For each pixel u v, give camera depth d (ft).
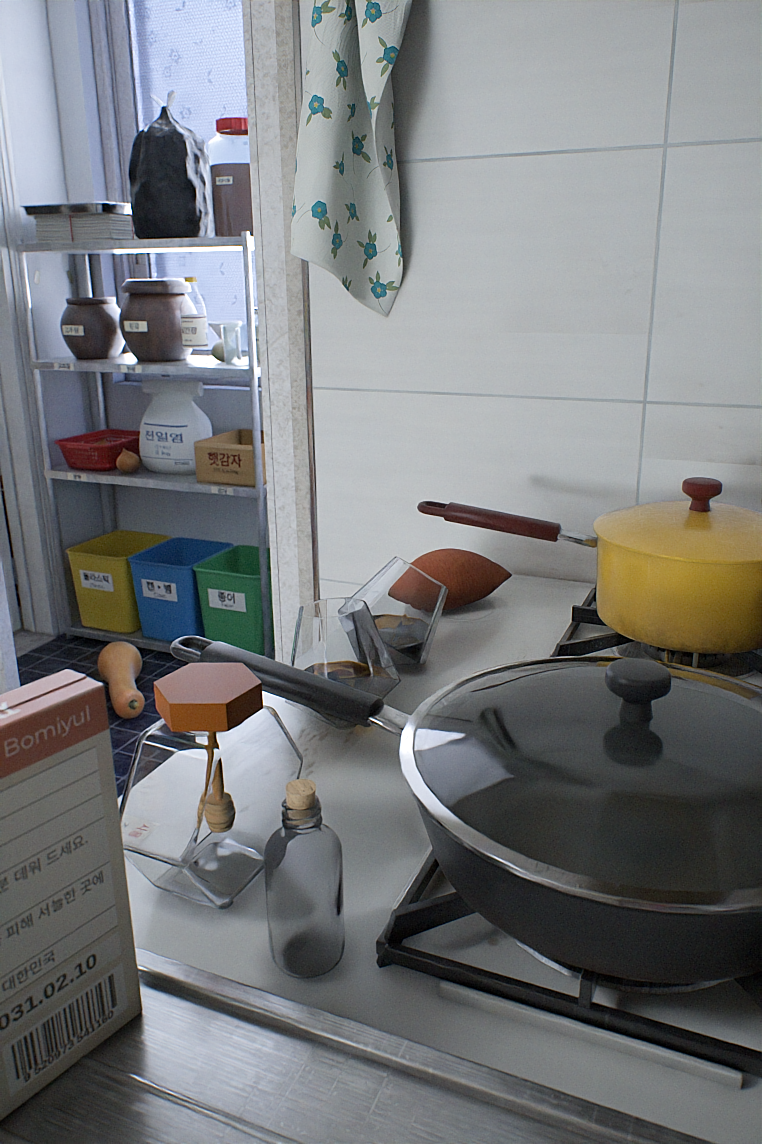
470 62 3.039
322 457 3.707
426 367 3.415
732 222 2.867
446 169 3.173
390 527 3.676
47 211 8.529
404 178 3.241
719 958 1.283
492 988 1.430
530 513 3.419
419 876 1.673
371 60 2.954
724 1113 1.247
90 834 1.201
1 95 8.459
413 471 3.562
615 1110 1.155
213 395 9.444
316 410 3.655
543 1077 1.306
